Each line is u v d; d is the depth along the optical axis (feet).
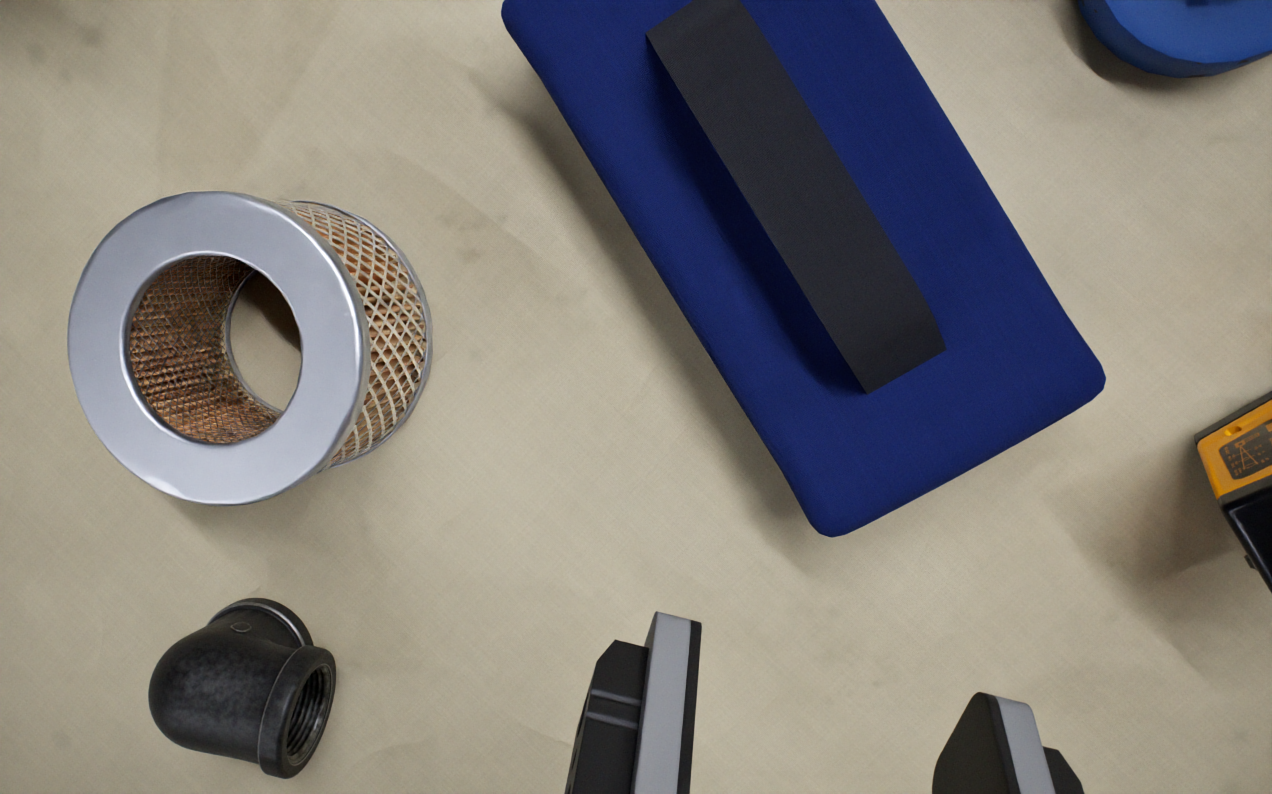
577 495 1.341
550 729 1.379
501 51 1.298
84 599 1.472
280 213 1.123
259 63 1.351
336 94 1.339
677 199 1.079
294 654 1.273
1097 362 1.041
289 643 1.378
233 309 1.391
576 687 1.367
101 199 1.406
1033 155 1.212
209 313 1.337
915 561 1.280
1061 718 1.271
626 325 1.308
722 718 1.339
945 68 1.218
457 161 1.321
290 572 1.416
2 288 1.444
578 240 1.307
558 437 1.337
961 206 1.035
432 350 1.343
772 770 1.336
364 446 1.297
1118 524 1.237
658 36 1.032
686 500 1.318
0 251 1.439
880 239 0.950
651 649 0.502
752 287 1.076
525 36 1.091
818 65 1.044
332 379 1.131
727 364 1.094
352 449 1.287
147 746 1.479
